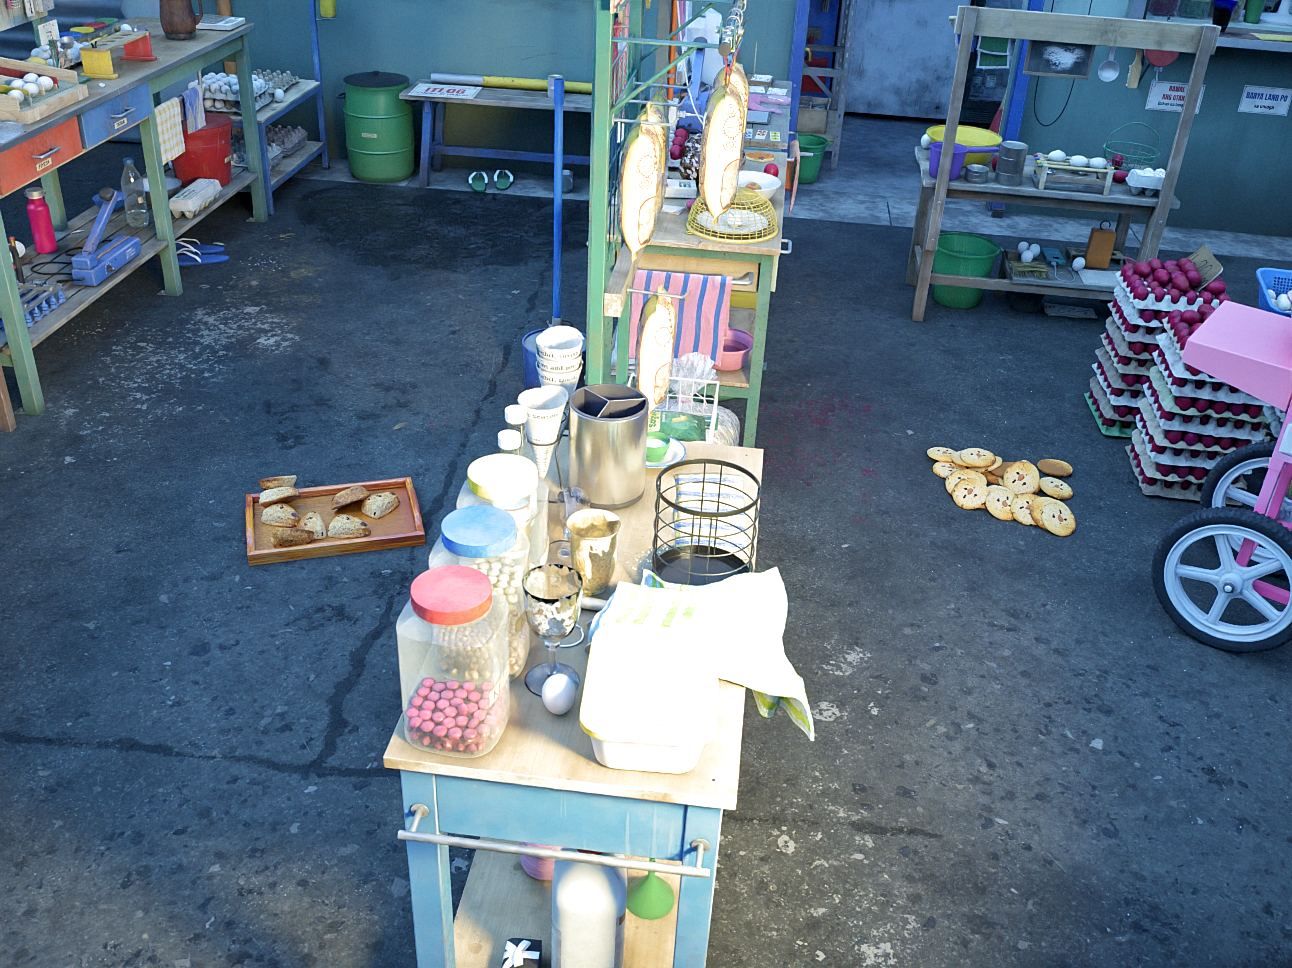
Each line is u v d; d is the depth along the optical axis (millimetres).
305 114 6008
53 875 2241
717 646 1603
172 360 4089
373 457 3597
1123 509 3531
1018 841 2421
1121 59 5422
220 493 3392
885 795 2515
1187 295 3672
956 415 3993
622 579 1858
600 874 1738
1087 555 3316
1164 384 3551
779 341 4431
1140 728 2723
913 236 4854
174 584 3024
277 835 2351
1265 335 2837
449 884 1696
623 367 2727
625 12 3113
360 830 2372
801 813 2462
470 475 1680
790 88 4639
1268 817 2502
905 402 4057
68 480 3415
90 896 2205
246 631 2880
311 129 6044
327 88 5928
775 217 3206
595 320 2218
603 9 1938
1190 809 2514
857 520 3417
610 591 1830
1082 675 2875
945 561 3261
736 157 2068
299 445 3639
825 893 2290
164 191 4358
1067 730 2708
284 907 2207
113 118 3936
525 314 4539
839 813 2467
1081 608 3105
